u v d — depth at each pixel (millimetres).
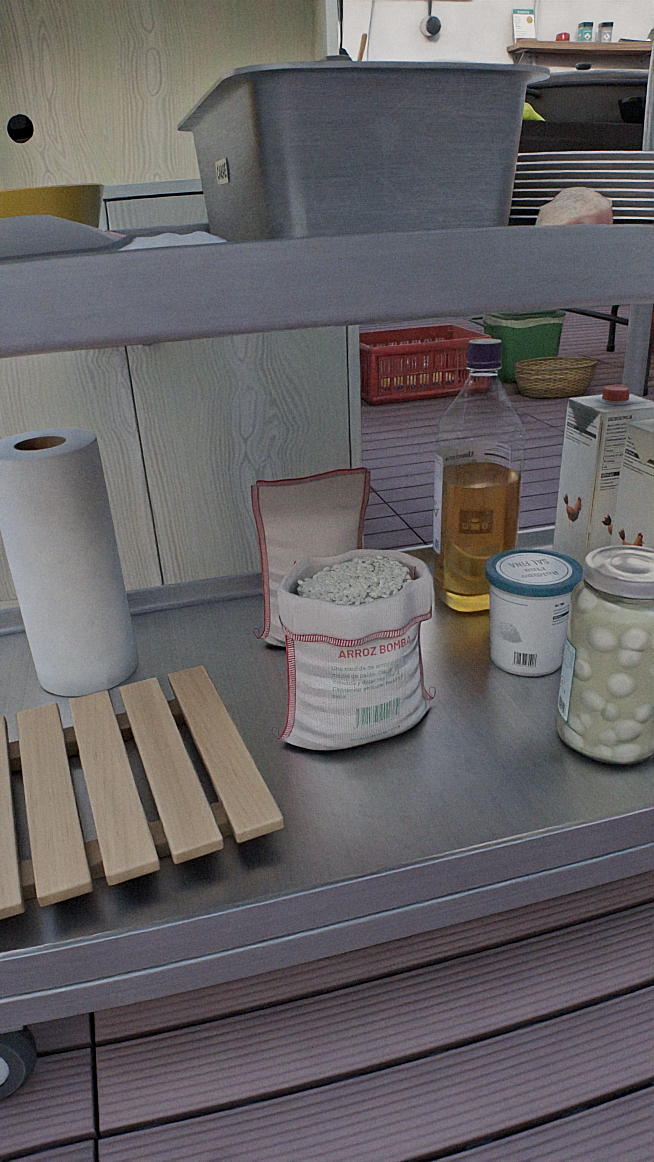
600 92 2075
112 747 613
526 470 1759
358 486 742
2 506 647
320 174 384
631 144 1939
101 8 1101
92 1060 581
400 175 393
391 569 611
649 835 541
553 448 1893
